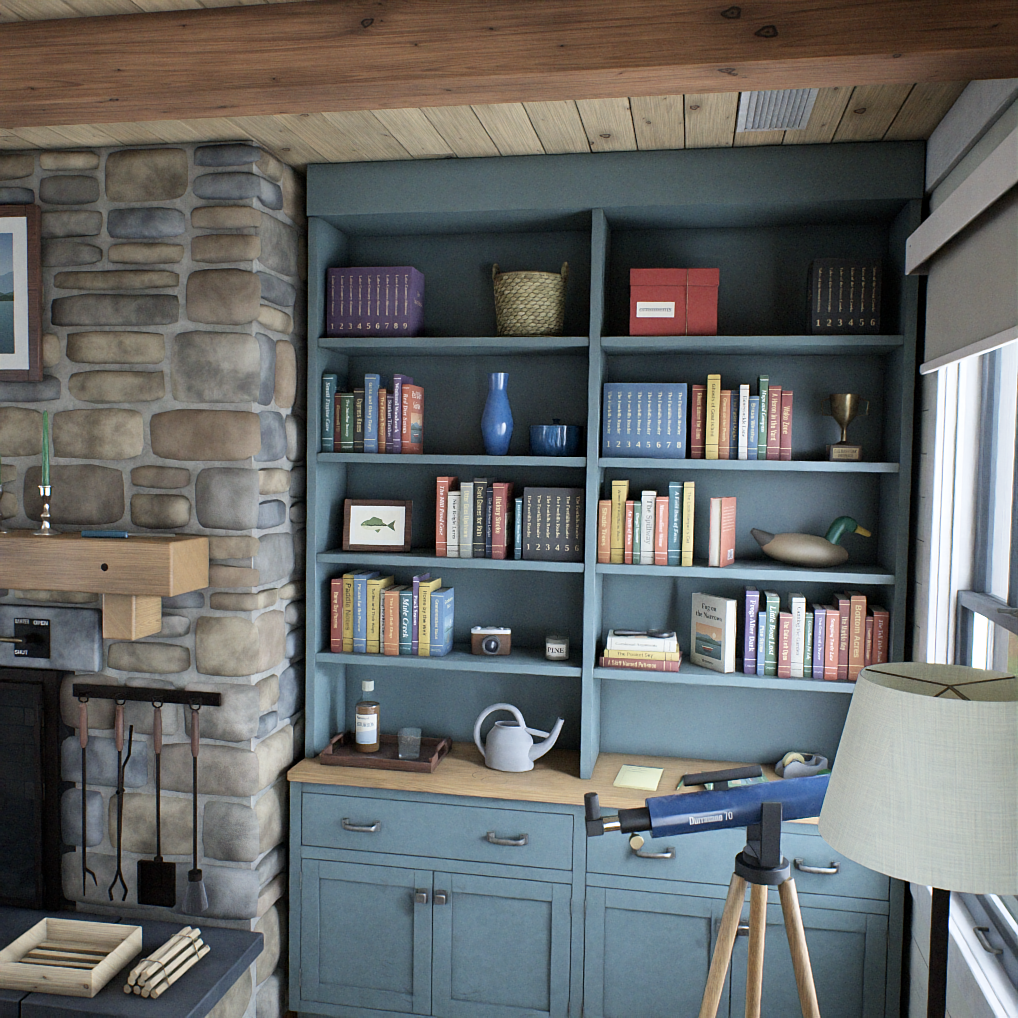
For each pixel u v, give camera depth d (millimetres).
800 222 3017
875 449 3049
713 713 3181
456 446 3295
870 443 3051
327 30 1931
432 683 3351
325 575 3192
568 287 3200
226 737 2891
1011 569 2218
